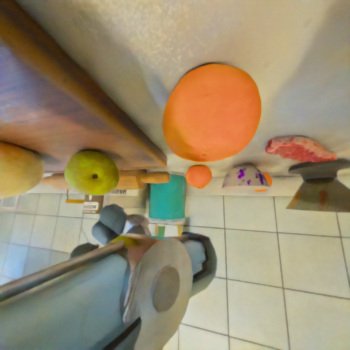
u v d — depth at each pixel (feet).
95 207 1.395
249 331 1.178
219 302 1.272
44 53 0.197
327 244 1.149
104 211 0.284
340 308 1.061
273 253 1.234
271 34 0.201
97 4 0.174
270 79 0.274
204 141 0.206
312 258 1.158
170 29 0.198
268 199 1.321
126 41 0.214
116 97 0.333
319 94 0.309
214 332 1.241
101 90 0.303
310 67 0.248
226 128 0.188
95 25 0.195
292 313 1.127
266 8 0.174
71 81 0.235
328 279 1.108
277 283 1.188
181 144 0.232
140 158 0.621
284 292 1.165
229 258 1.316
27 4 0.176
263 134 0.497
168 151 0.695
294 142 0.495
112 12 0.181
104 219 0.279
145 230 0.255
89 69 0.263
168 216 1.097
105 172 0.491
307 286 1.134
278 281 1.188
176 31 0.200
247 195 1.330
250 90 0.181
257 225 1.306
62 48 0.227
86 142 0.457
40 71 0.203
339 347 1.025
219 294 1.284
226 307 1.251
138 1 0.171
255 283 1.228
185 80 0.202
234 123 0.184
